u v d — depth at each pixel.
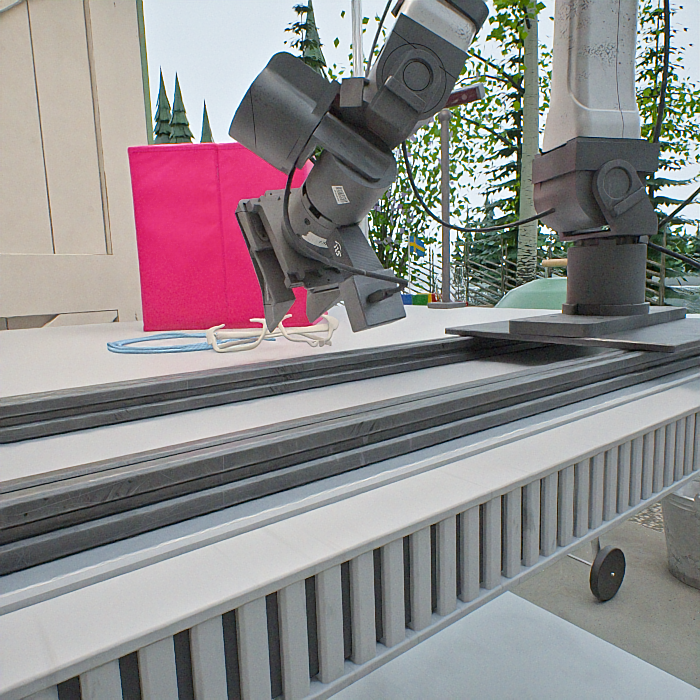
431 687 0.927
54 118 1.184
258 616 0.145
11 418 0.271
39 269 1.164
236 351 0.579
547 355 0.490
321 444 0.204
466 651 1.012
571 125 0.435
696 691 0.899
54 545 0.152
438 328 0.763
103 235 1.274
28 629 0.128
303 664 0.155
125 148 1.271
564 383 0.302
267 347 0.615
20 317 1.166
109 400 0.296
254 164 0.822
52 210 1.194
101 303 1.259
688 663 1.280
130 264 1.300
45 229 1.187
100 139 1.235
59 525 0.155
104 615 0.132
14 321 1.159
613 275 0.448
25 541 0.148
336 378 0.388
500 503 0.206
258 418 0.302
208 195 0.831
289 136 0.391
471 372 0.419
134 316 1.316
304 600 0.154
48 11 1.160
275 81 0.388
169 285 0.850
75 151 1.218
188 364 0.508
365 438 0.222
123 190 1.275
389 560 0.173
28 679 0.112
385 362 0.419
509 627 1.076
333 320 0.600
